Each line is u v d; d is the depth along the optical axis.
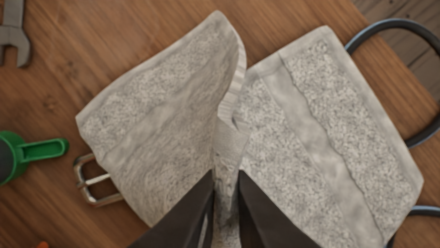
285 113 0.246
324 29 0.245
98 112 0.254
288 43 0.254
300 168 0.242
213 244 0.128
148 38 0.260
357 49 0.252
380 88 0.253
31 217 0.277
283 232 0.085
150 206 0.177
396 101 0.253
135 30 0.260
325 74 0.240
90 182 0.260
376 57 0.252
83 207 0.274
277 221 0.090
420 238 0.261
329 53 0.242
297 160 0.243
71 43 0.263
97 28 0.261
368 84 0.254
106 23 0.261
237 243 0.127
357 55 0.252
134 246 0.080
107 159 0.248
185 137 0.178
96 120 0.253
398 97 0.253
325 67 0.240
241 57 0.175
